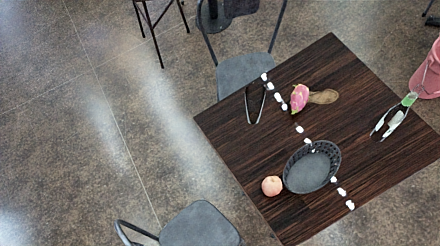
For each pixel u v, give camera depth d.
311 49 1.082
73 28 2.377
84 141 2.081
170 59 2.143
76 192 1.984
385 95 0.989
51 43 2.374
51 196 2.008
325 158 0.965
